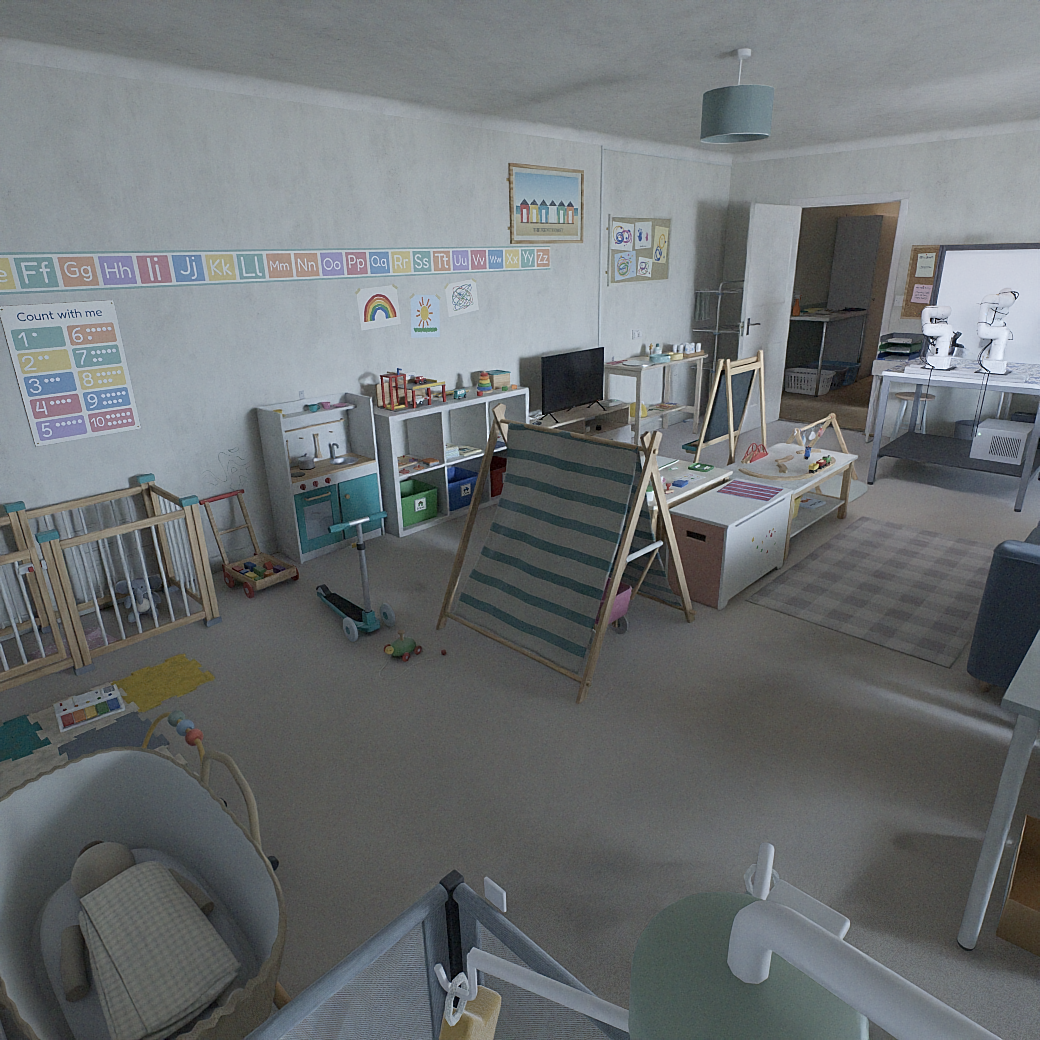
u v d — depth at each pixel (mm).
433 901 995
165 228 3404
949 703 2700
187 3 2465
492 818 2199
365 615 3241
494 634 3263
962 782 2303
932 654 3020
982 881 1675
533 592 3034
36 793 1366
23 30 2710
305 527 4021
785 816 2181
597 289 5819
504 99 4111
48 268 3106
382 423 4199
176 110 3321
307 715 2714
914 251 5939
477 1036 368
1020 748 1537
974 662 2707
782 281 6564
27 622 3303
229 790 2340
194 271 3543
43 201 3039
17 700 2849
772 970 271
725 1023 256
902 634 3181
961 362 5202
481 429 4774
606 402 5826
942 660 2975
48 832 1373
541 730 2599
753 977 265
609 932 1822
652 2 2559
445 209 4549
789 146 6283
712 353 7395
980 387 4550
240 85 3486
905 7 2674
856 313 8469
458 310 4817
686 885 1952
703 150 6364
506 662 3037
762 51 3228
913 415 5657
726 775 2357
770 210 6084
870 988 215
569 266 5512
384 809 2244
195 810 1376
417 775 2388
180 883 1287
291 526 4013
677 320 6777
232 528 3868
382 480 4367
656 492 2838
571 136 5194
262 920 1185
